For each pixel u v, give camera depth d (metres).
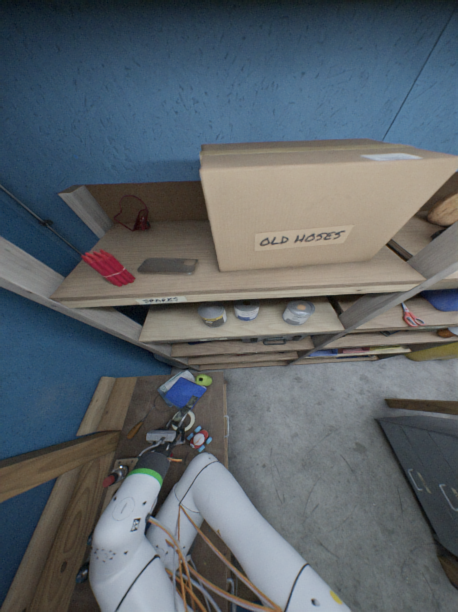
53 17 0.320
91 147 0.486
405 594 0.959
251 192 0.267
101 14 0.320
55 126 0.445
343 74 0.397
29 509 0.564
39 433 0.609
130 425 0.822
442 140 0.516
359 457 1.333
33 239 0.644
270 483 1.249
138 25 0.331
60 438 0.676
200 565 0.568
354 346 1.063
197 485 0.520
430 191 0.295
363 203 0.302
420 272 0.420
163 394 0.895
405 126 0.483
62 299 0.394
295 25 0.340
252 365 1.688
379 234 0.372
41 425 0.617
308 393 1.633
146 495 0.428
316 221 0.325
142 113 0.434
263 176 0.249
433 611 0.926
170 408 0.866
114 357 1.003
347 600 0.951
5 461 0.459
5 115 0.424
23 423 0.568
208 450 0.758
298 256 0.409
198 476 0.539
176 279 0.421
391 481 1.246
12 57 0.354
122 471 0.664
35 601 0.532
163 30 0.337
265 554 0.364
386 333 1.098
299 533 1.102
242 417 1.516
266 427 1.466
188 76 0.387
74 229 0.714
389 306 0.533
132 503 0.403
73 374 0.751
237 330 0.741
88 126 0.449
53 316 0.690
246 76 0.392
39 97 0.402
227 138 0.485
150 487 0.446
